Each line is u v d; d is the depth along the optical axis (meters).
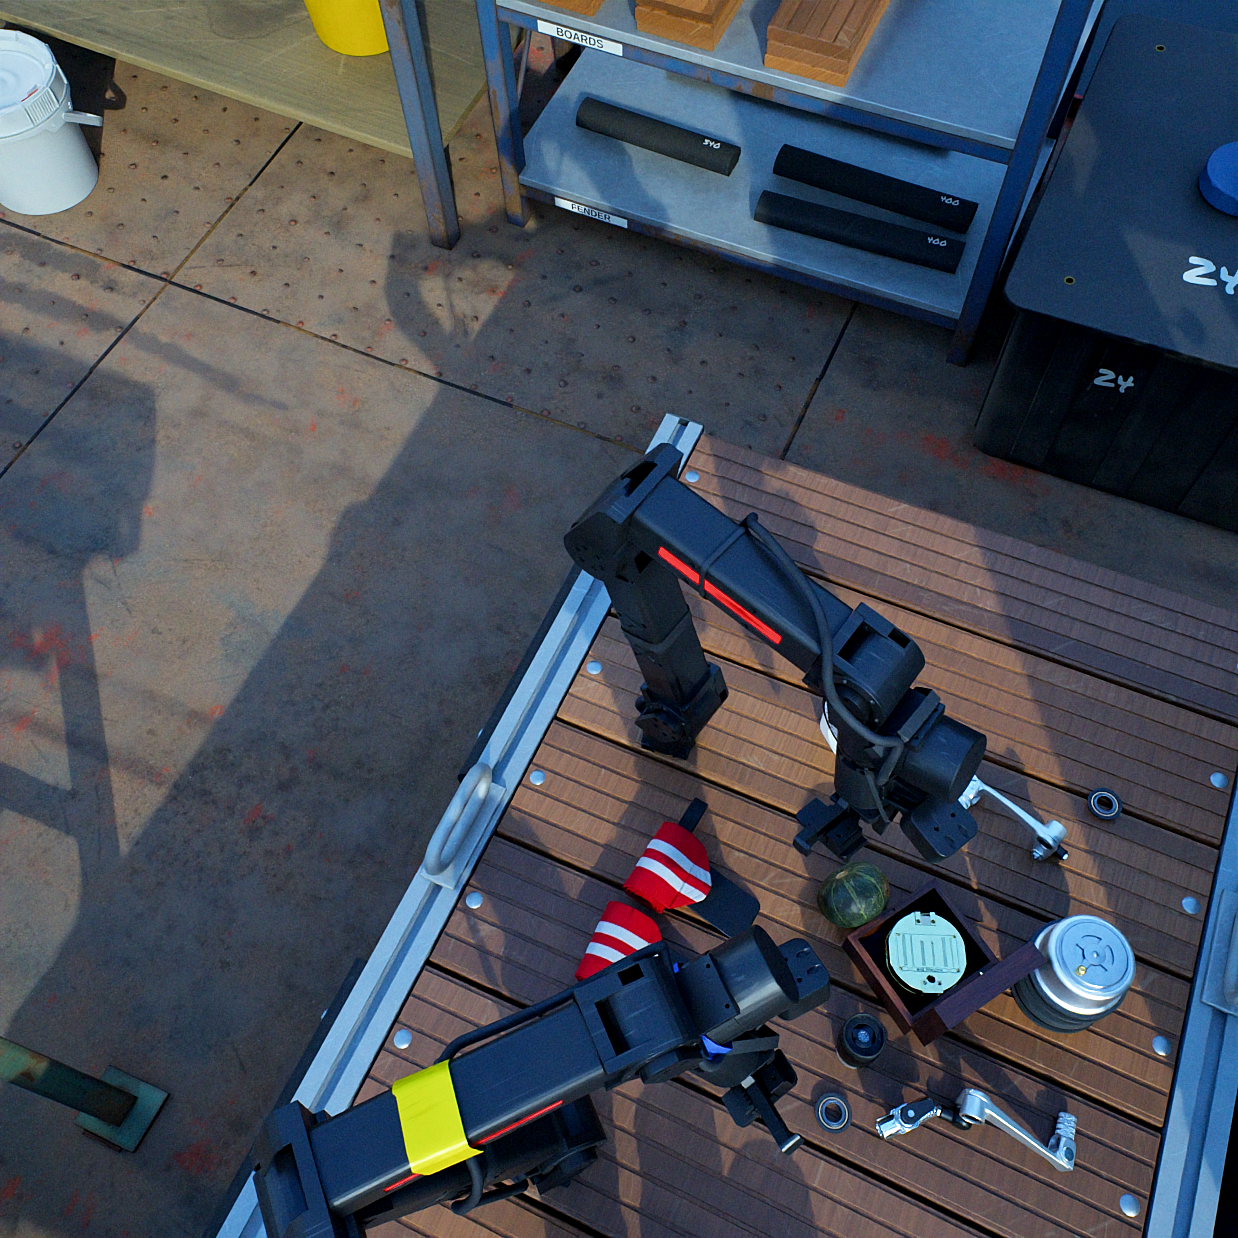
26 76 2.436
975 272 2.153
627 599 1.069
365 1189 0.757
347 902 1.854
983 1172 1.114
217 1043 1.759
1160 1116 1.137
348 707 2.013
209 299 2.453
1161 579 2.118
